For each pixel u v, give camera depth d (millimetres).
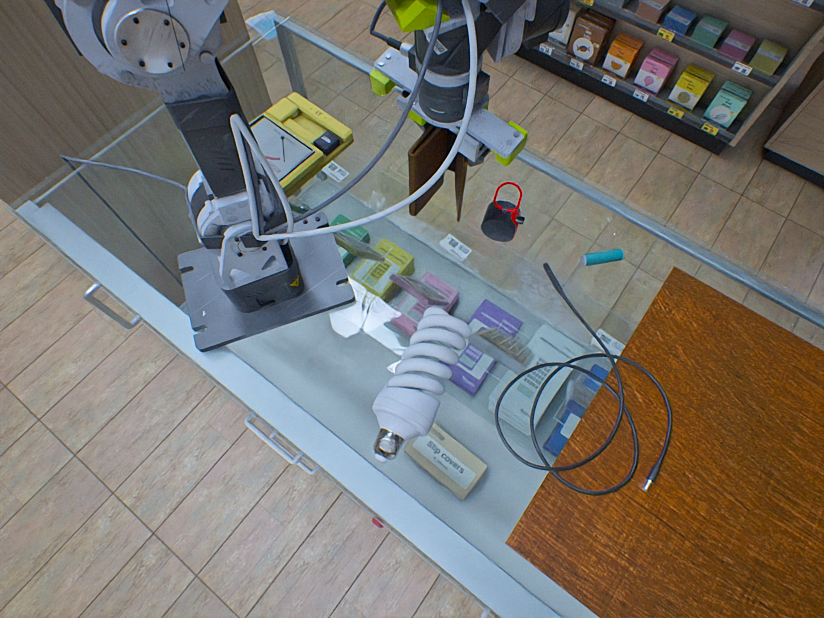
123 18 253
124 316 1590
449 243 837
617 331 1585
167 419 1452
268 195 411
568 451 499
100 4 259
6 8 588
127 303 573
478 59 406
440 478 829
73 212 803
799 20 1492
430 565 1298
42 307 1601
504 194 1811
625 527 470
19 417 1450
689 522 472
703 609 442
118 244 911
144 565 1291
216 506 1353
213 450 1416
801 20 1489
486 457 874
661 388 523
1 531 1322
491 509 838
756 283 593
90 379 1501
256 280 504
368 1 2267
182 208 989
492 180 1838
